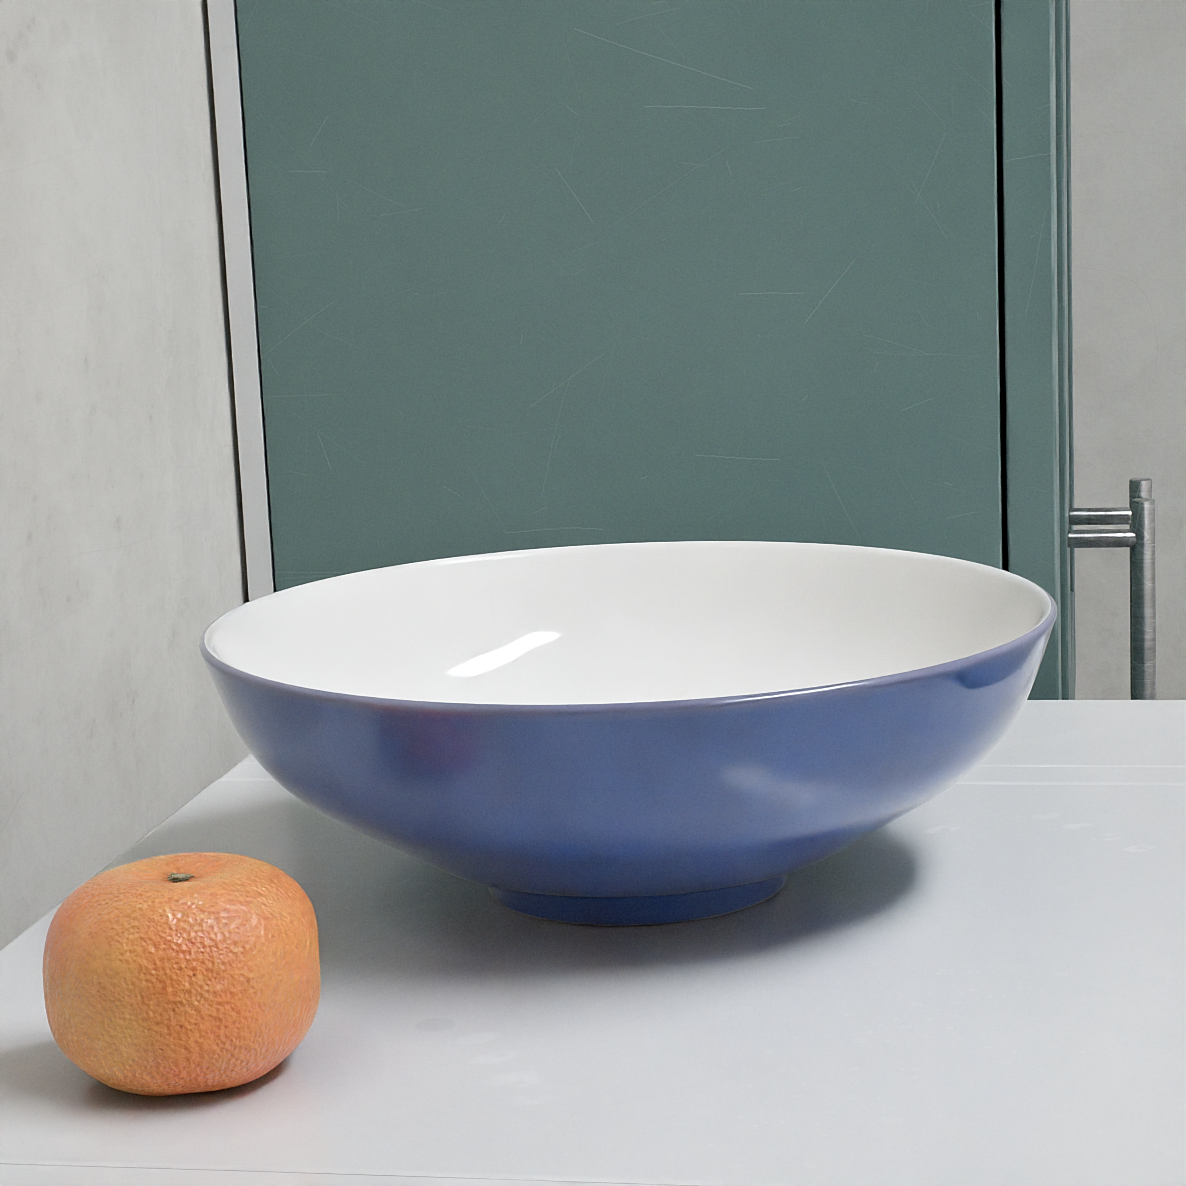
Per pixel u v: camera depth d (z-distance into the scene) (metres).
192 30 0.972
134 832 0.905
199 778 0.971
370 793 0.641
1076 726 0.889
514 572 0.823
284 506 1.010
